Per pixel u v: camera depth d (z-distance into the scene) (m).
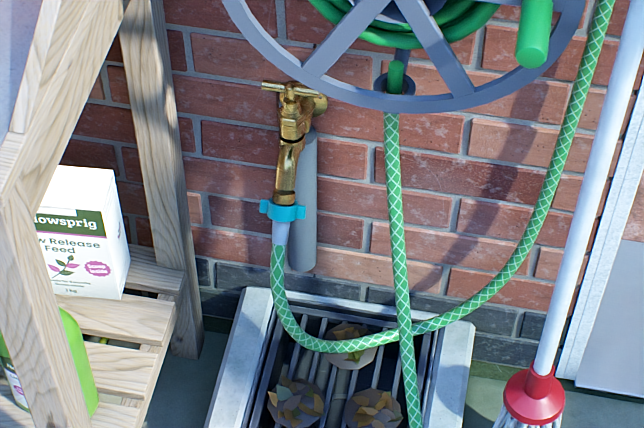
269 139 1.544
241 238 1.718
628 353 1.860
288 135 1.402
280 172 1.414
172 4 1.395
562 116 1.417
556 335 1.450
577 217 1.281
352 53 1.407
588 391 1.832
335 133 1.514
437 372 1.702
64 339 1.184
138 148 1.485
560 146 1.404
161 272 1.665
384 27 1.139
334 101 1.469
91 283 1.613
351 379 1.702
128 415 1.527
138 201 1.699
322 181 1.590
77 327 1.404
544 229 1.578
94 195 1.503
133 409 1.533
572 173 1.493
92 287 1.620
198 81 1.486
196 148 1.592
